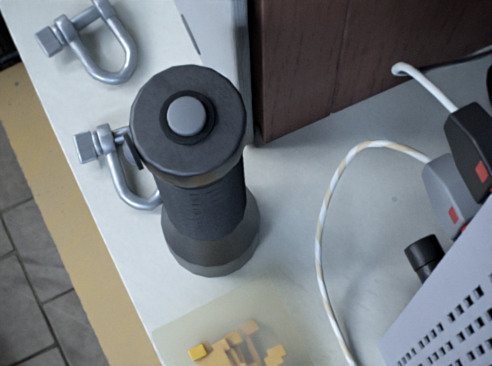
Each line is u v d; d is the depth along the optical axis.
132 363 1.763
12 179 1.937
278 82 0.493
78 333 1.863
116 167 0.562
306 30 0.449
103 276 1.802
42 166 1.853
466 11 0.514
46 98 0.583
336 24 0.457
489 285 0.297
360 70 0.528
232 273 0.556
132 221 0.564
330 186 0.517
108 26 0.585
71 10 0.596
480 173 0.369
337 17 0.450
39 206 1.835
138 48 0.589
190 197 0.425
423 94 0.579
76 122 0.579
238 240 0.518
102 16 0.582
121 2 0.596
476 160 0.368
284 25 0.434
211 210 0.447
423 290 0.382
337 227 0.561
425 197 0.564
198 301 0.553
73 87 0.584
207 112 0.389
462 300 0.334
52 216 1.830
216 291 0.554
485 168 0.363
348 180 0.567
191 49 0.588
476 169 0.372
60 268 1.895
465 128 0.369
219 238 0.498
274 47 0.451
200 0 0.475
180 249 0.522
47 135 1.867
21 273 1.893
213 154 0.385
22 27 0.594
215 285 0.555
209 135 0.386
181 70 0.393
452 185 0.422
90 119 0.579
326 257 0.557
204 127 0.387
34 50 0.590
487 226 0.275
